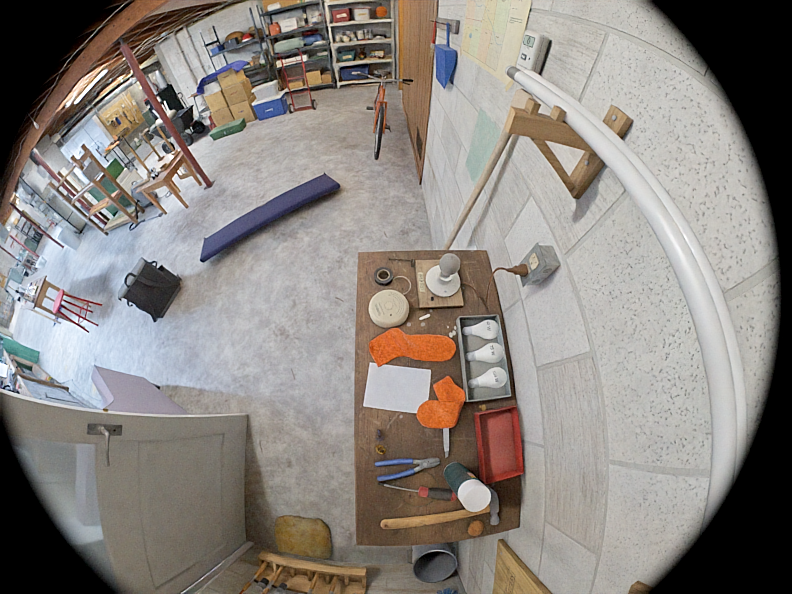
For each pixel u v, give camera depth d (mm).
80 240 2483
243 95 2802
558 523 278
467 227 984
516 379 588
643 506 120
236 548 791
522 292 569
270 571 672
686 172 109
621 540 122
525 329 555
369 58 3296
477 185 664
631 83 132
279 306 1648
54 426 193
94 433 329
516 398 577
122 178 2146
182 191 2498
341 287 1692
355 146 2522
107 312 1708
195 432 825
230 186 2372
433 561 795
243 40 2423
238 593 442
